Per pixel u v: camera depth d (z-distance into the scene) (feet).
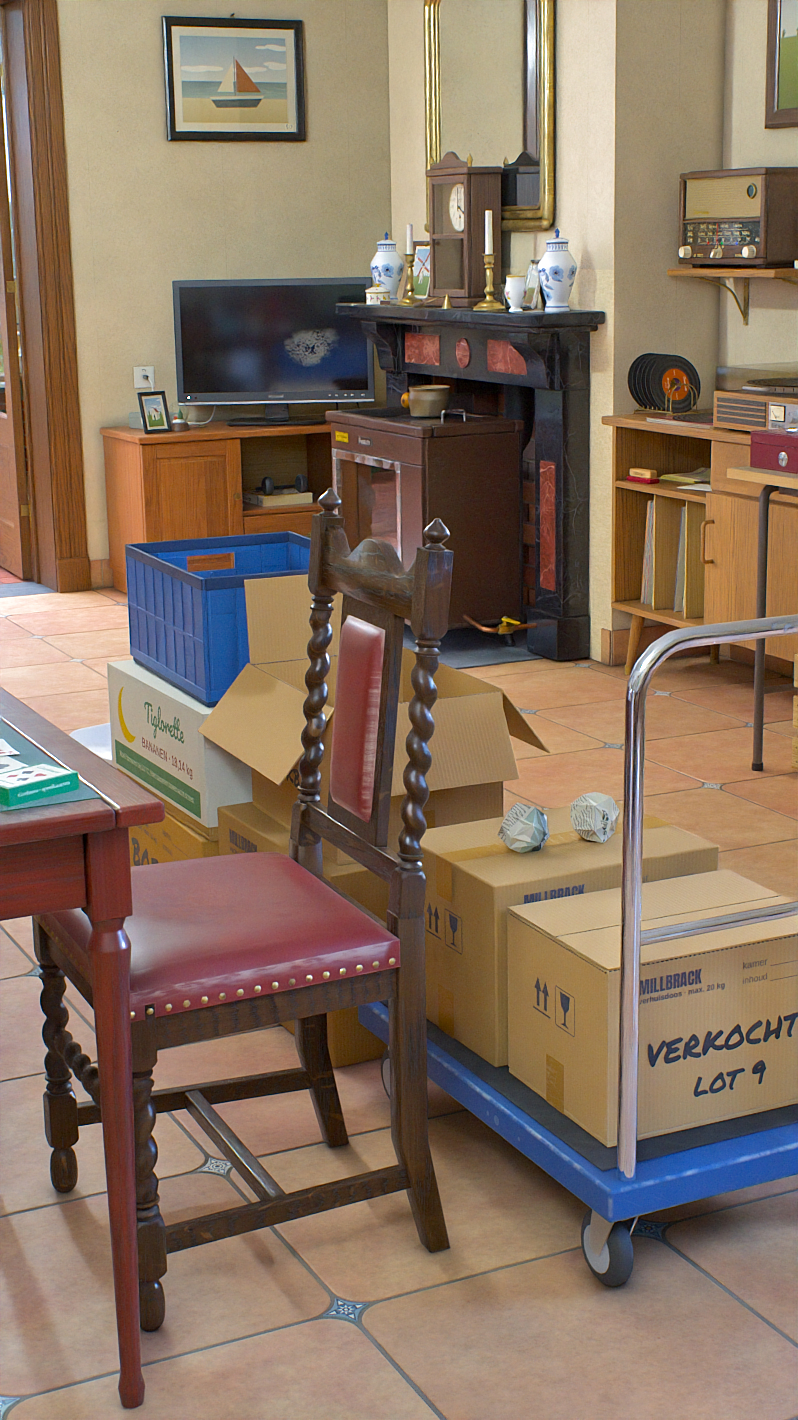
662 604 19.518
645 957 8.407
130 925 8.325
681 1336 8.067
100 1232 8.994
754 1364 7.863
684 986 8.472
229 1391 7.743
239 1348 8.038
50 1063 9.220
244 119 25.147
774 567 17.384
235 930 8.247
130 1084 7.367
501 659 20.755
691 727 17.863
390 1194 9.292
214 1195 9.316
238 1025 8.095
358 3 25.529
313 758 9.313
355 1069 10.684
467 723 10.650
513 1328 8.145
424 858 9.696
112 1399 7.708
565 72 19.911
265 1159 9.666
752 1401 7.618
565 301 19.855
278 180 25.523
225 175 25.205
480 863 9.418
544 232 20.623
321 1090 9.683
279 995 8.160
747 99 19.364
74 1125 9.291
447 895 9.514
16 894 7.043
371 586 8.631
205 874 8.992
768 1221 8.981
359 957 8.261
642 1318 8.204
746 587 17.789
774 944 8.632
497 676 20.082
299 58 25.263
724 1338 8.048
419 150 22.890
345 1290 8.459
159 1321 8.159
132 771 12.882
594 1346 8.005
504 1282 8.500
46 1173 9.570
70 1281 8.579
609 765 16.648
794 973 8.710
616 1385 7.735
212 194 25.180
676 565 19.500
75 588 25.320
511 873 9.263
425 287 22.556
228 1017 8.065
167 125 24.705
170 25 24.482
